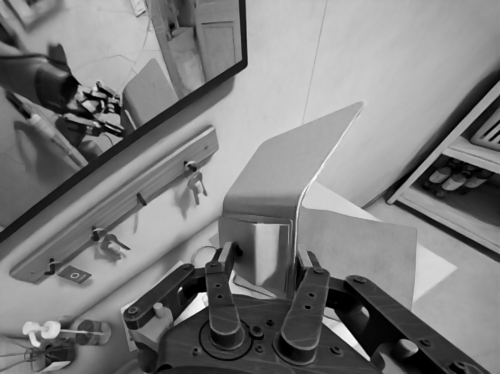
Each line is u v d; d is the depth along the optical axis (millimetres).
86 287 392
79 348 413
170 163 264
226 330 66
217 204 409
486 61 541
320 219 353
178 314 116
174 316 113
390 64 345
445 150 787
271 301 88
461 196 949
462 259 907
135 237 359
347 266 305
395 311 69
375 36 282
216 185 364
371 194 1035
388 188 1137
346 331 273
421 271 272
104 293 441
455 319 821
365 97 383
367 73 334
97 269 370
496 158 685
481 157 708
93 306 458
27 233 246
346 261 308
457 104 691
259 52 222
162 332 87
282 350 62
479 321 790
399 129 589
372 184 898
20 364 368
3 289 289
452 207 942
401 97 452
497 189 905
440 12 307
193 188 298
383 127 523
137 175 260
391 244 298
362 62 309
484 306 805
